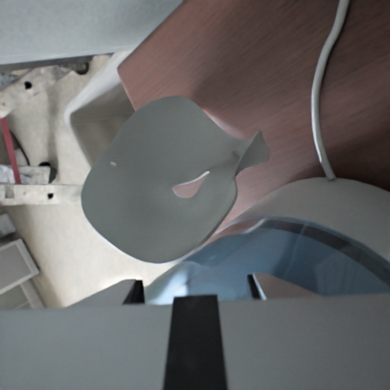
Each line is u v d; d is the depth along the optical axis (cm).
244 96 31.1
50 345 5.2
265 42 28.3
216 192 26.7
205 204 27.1
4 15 28.1
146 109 34.1
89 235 217.8
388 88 24.2
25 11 28.8
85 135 90.8
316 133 27.0
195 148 33.1
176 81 35.1
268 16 27.5
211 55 31.7
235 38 29.8
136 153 33.2
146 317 5.8
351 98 25.9
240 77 30.7
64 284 266.2
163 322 5.6
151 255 25.2
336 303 5.9
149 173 32.2
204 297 6.1
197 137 33.5
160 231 27.5
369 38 23.9
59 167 211.8
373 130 25.7
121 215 28.5
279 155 31.0
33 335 5.5
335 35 24.6
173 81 35.4
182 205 29.2
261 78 29.6
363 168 27.0
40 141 215.0
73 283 255.8
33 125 213.6
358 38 24.3
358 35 24.2
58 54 38.3
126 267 204.3
